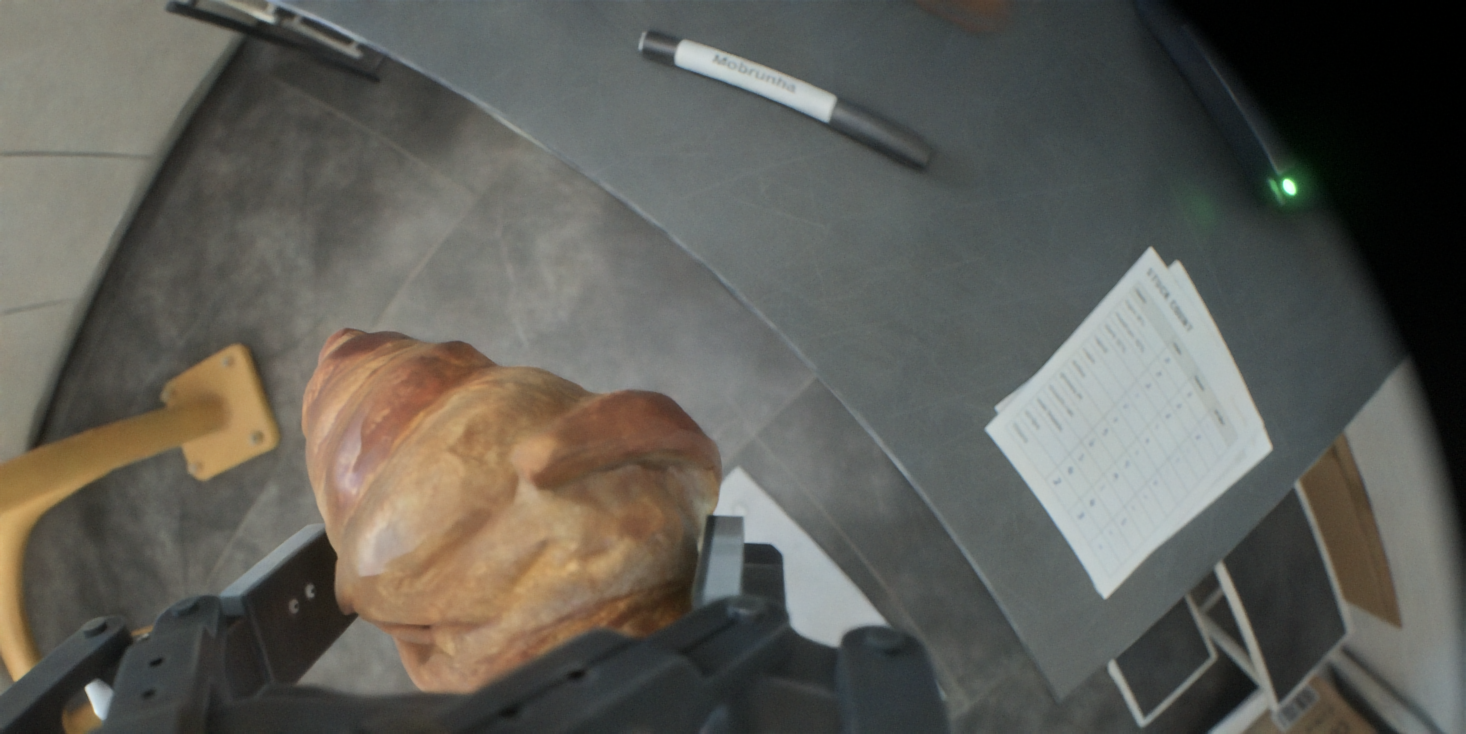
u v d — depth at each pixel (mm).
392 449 130
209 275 1282
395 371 133
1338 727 533
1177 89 112
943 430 271
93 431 1114
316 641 152
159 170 1182
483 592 122
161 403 1474
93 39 684
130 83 839
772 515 1131
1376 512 332
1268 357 156
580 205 997
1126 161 153
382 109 998
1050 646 291
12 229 947
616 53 234
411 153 1033
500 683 79
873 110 205
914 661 79
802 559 1144
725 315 1010
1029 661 1048
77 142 882
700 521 139
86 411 1558
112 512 1674
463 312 1166
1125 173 157
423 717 76
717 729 100
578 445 109
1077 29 125
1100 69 132
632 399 117
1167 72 110
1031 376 237
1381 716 481
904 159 206
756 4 194
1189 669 743
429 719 76
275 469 1456
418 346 143
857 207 236
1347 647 541
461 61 259
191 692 90
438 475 120
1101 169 163
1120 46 117
